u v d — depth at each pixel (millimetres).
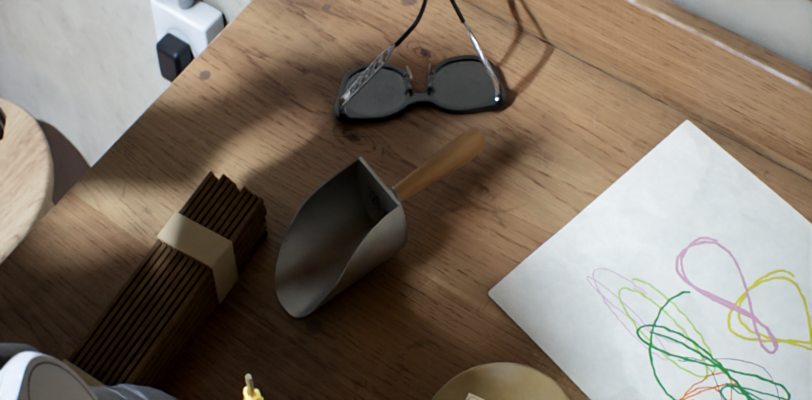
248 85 1139
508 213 1034
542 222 1026
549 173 1055
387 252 989
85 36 1681
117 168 1092
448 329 973
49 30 1734
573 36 1118
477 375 849
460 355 958
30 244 1049
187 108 1128
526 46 1143
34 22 1750
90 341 946
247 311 995
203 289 976
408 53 1148
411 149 1081
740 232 1005
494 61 1135
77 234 1052
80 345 945
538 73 1122
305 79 1138
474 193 1048
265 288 1007
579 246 1008
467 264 1007
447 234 1026
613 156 1061
